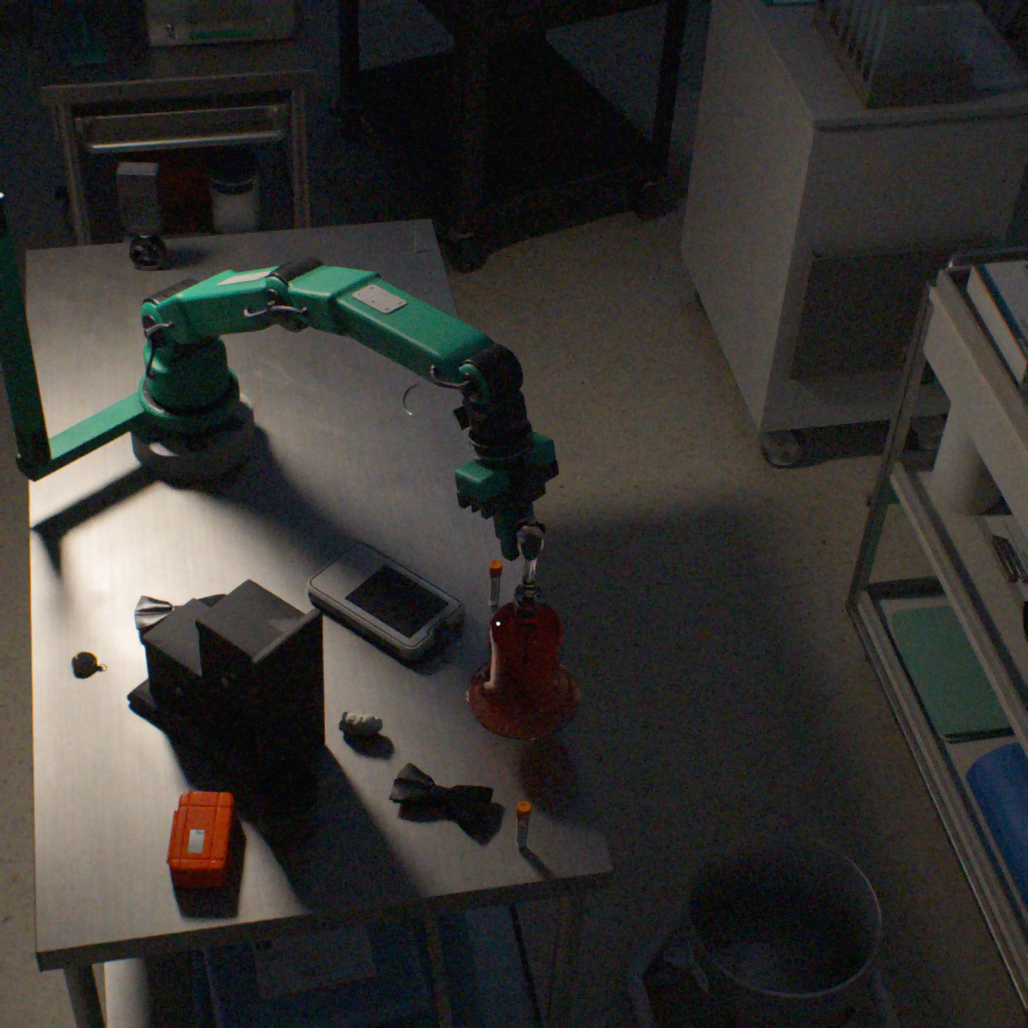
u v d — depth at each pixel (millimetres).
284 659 2050
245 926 2050
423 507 2534
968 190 3493
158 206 2796
